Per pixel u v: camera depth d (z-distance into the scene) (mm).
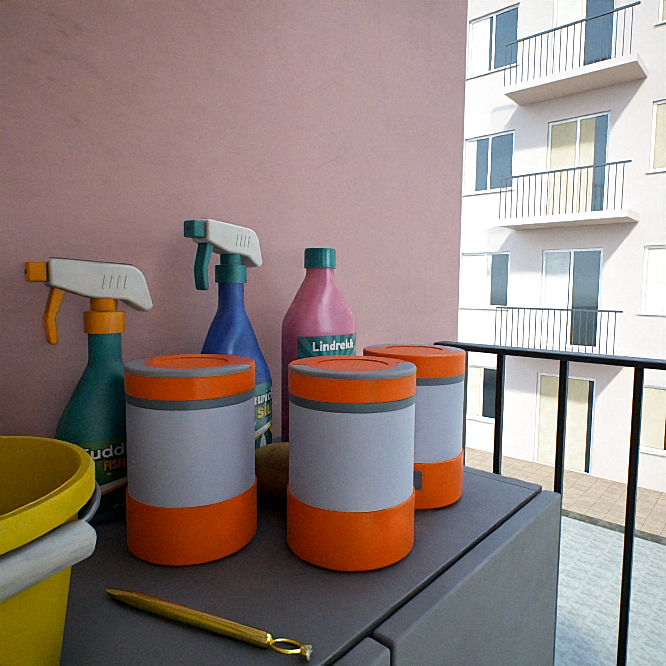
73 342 486
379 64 813
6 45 430
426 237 952
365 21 780
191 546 366
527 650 467
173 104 549
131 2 508
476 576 372
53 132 462
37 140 452
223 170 602
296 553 380
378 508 361
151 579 353
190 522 364
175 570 364
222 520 375
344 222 773
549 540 496
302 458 371
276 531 424
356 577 358
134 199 523
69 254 479
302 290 610
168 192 551
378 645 293
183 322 575
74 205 479
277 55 654
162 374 356
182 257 569
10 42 432
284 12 658
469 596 365
